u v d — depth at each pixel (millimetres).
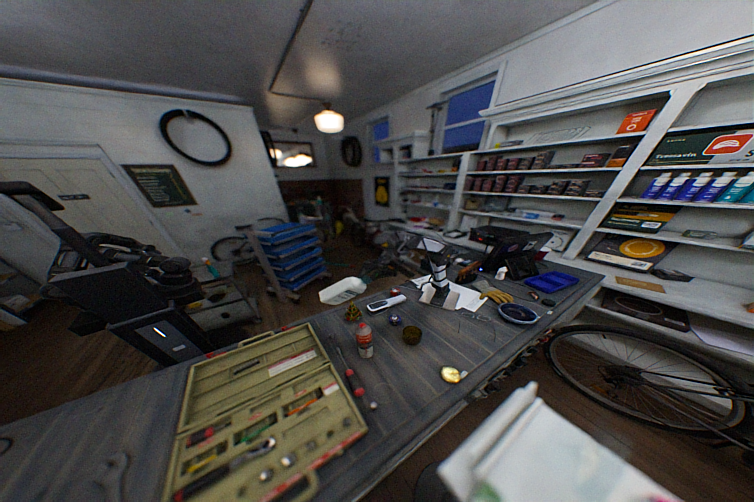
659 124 1099
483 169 1971
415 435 538
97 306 827
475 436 389
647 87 1080
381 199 3837
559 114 1490
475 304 1055
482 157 2138
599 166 1372
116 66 1783
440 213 2905
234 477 453
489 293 1110
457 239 2251
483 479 334
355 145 4007
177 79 2044
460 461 356
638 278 1352
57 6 1165
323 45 1584
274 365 740
